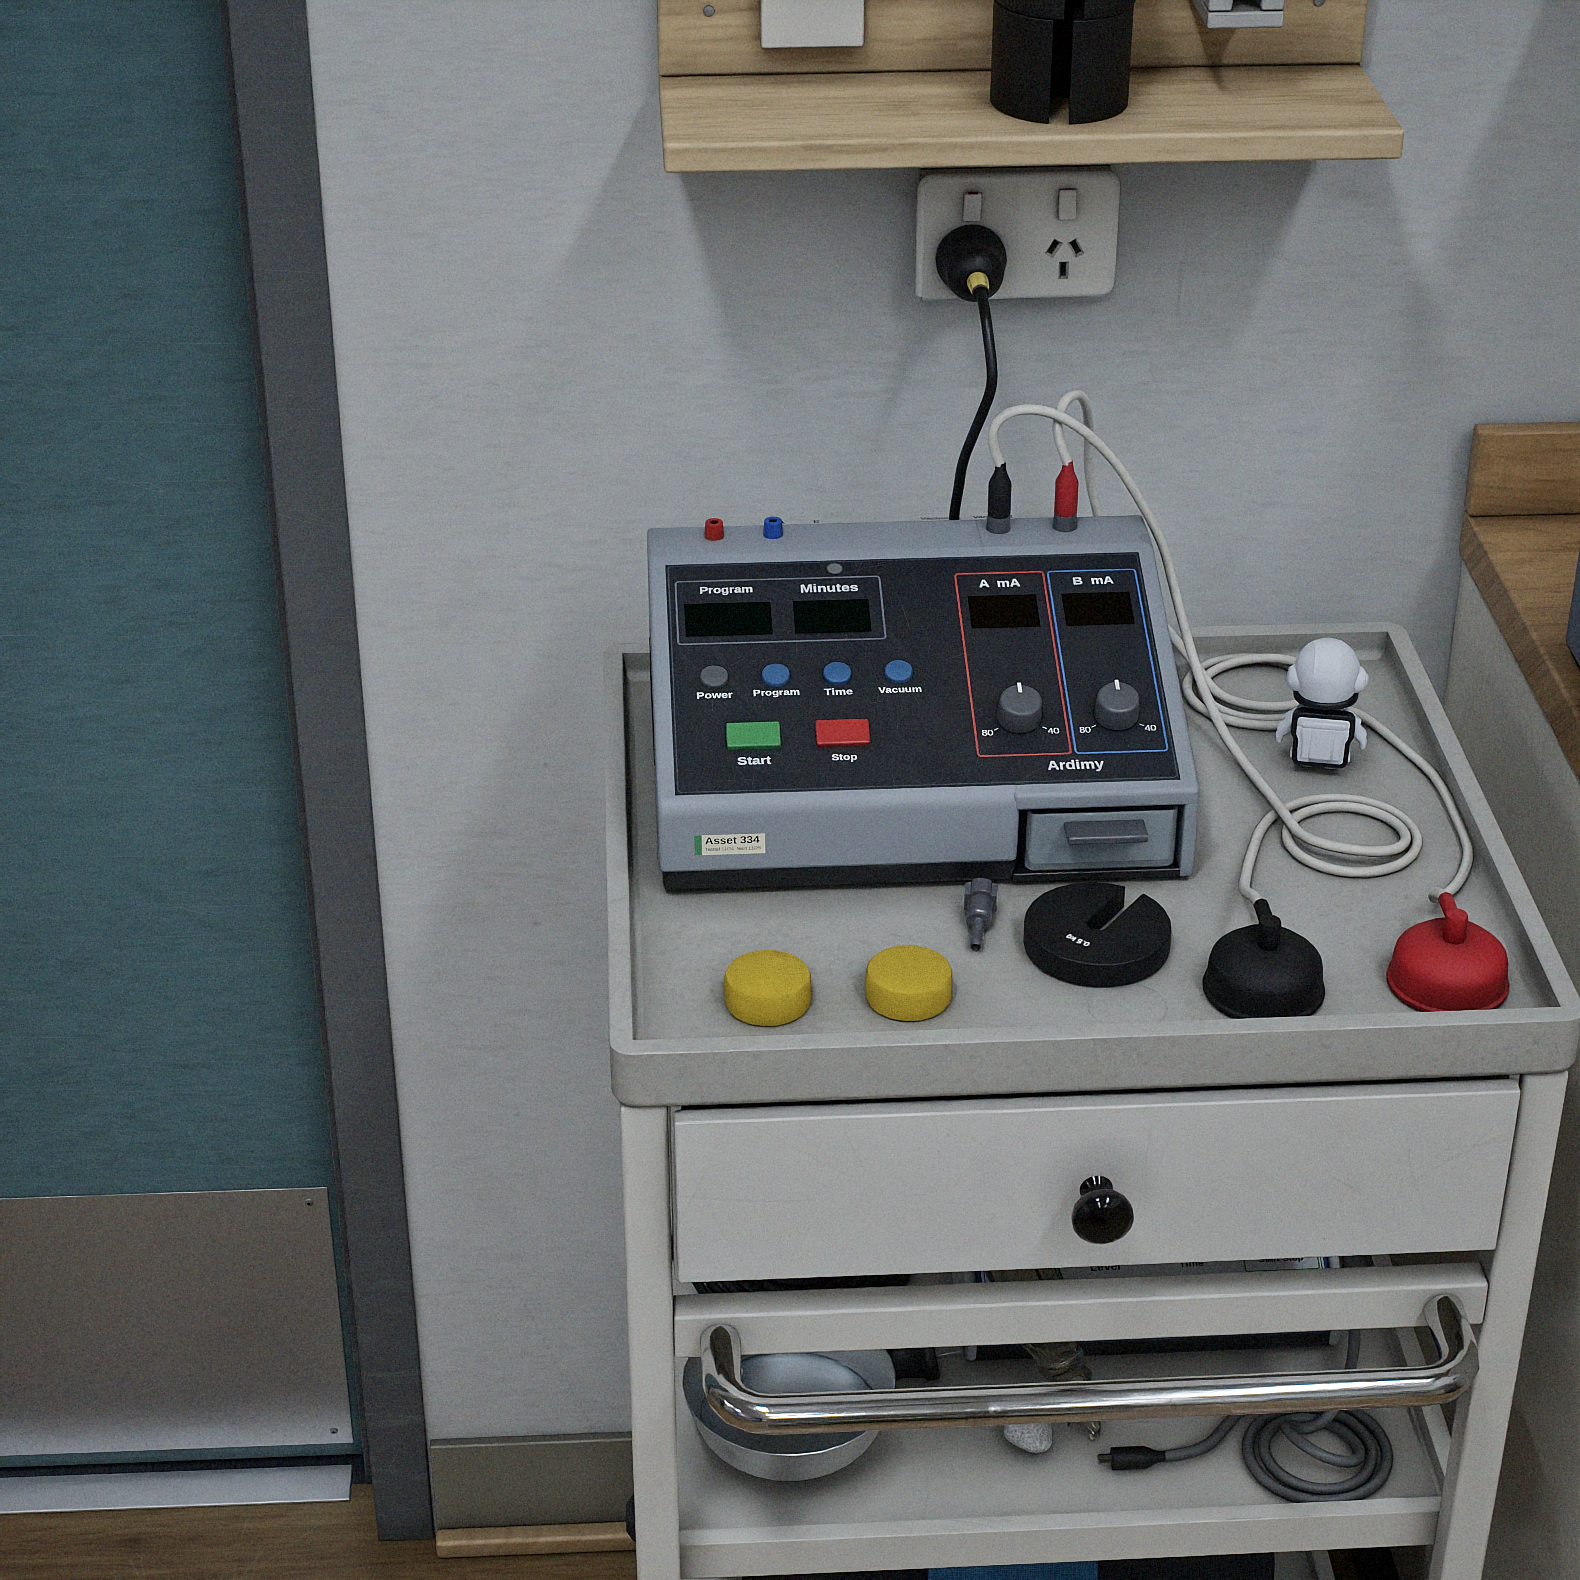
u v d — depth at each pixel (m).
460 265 1.877
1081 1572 2.054
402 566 1.984
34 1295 2.397
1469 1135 1.617
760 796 1.685
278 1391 2.465
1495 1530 2.002
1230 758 1.841
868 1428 1.617
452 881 2.115
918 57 1.806
